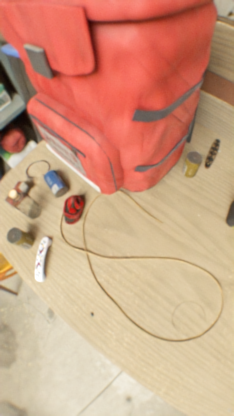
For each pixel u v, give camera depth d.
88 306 0.387
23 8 0.159
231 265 0.401
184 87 0.246
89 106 0.259
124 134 0.270
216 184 0.474
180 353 0.343
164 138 0.317
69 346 1.020
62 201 0.477
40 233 0.450
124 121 0.252
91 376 0.950
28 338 1.037
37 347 1.017
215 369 0.324
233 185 0.470
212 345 0.343
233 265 0.401
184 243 0.426
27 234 0.418
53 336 1.043
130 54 0.168
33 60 0.223
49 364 0.977
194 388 0.312
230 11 0.265
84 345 1.021
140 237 0.436
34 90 0.936
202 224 0.439
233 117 0.464
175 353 0.343
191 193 0.468
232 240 0.421
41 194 0.487
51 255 0.430
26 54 0.239
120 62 0.182
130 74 0.193
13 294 1.086
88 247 0.433
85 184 0.490
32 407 0.861
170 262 0.413
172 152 0.377
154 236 0.435
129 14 0.128
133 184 0.411
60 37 0.168
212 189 0.469
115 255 0.424
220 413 0.282
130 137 0.274
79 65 0.187
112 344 0.356
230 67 0.367
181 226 0.440
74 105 0.291
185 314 0.371
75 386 0.926
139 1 0.120
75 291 0.399
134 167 0.350
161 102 0.231
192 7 0.154
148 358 0.343
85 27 0.140
